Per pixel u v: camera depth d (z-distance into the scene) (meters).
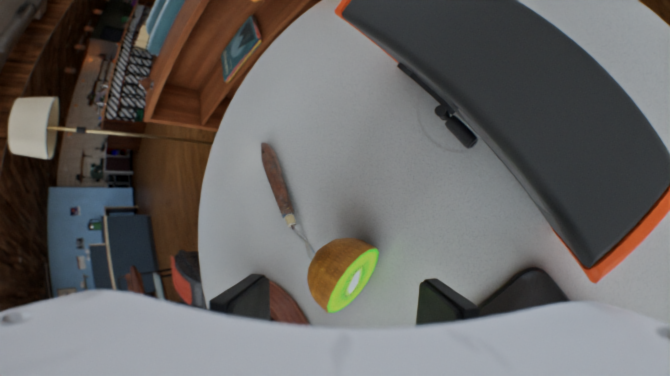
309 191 0.221
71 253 3.293
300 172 0.229
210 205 0.351
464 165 0.141
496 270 0.124
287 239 0.239
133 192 5.138
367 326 0.181
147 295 4.007
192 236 2.236
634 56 0.056
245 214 0.287
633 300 0.057
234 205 0.304
